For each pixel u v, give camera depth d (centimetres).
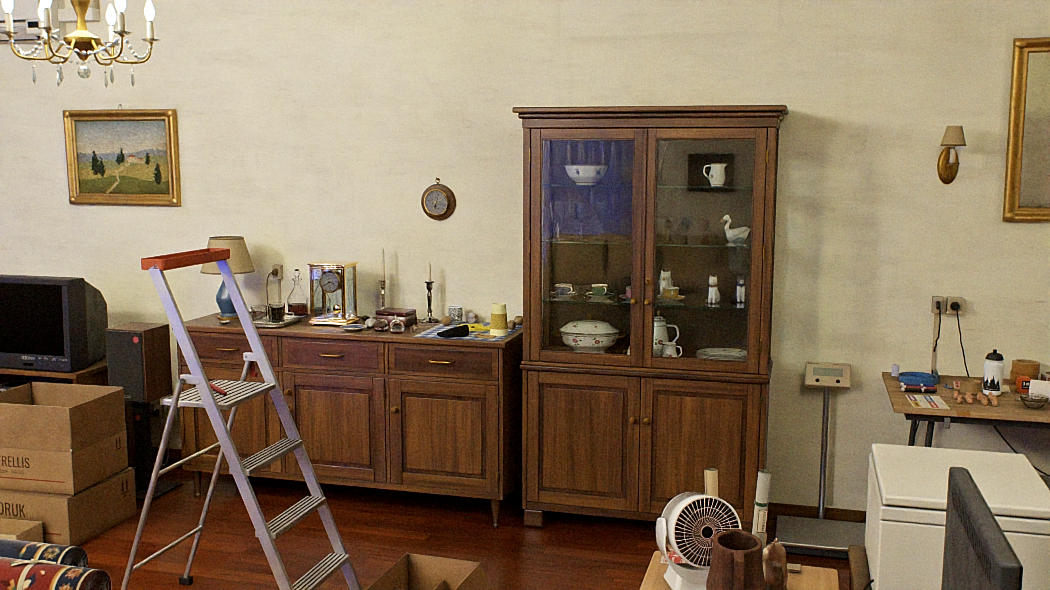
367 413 487.6
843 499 483.8
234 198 547.6
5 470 459.2
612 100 487.0
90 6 549.2
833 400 478.8
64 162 572.9
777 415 486.7
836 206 466.6
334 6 517.7
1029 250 447.7
